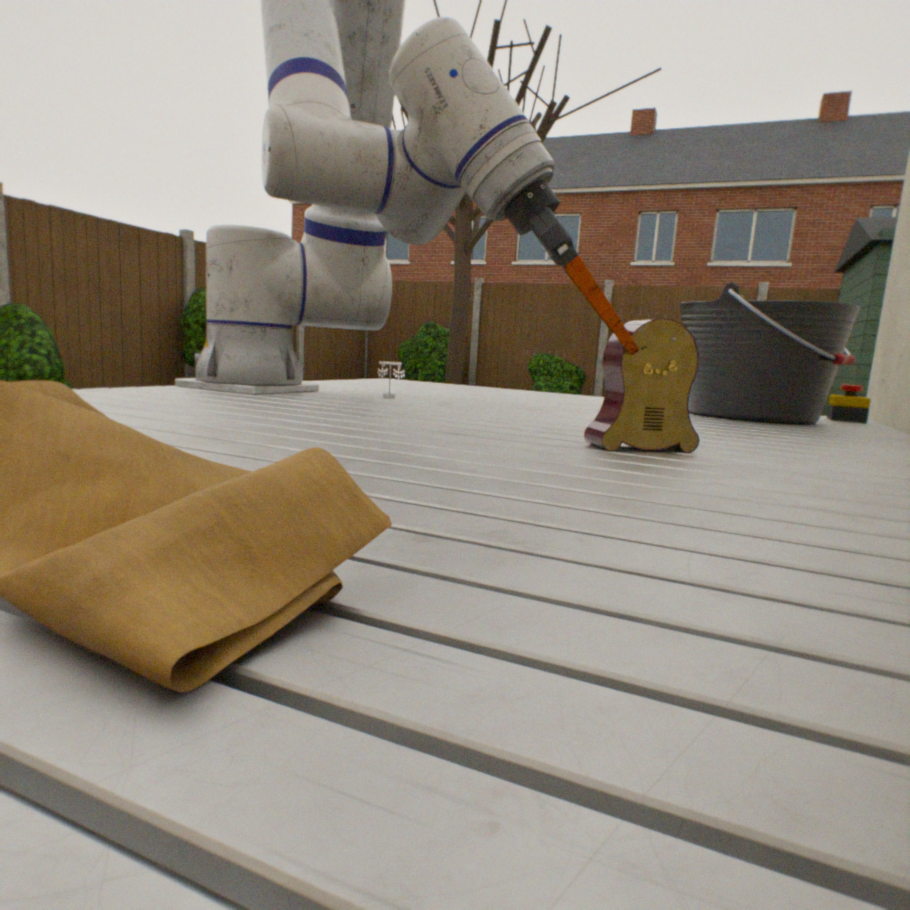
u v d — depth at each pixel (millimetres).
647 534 372
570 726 174
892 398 1615
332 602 247
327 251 1161
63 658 193
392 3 1021
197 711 170
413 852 127
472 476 520
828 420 1354
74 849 123
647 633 236
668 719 180
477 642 223
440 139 673
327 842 128
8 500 239
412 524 362
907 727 184
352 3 1004
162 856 132
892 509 485
